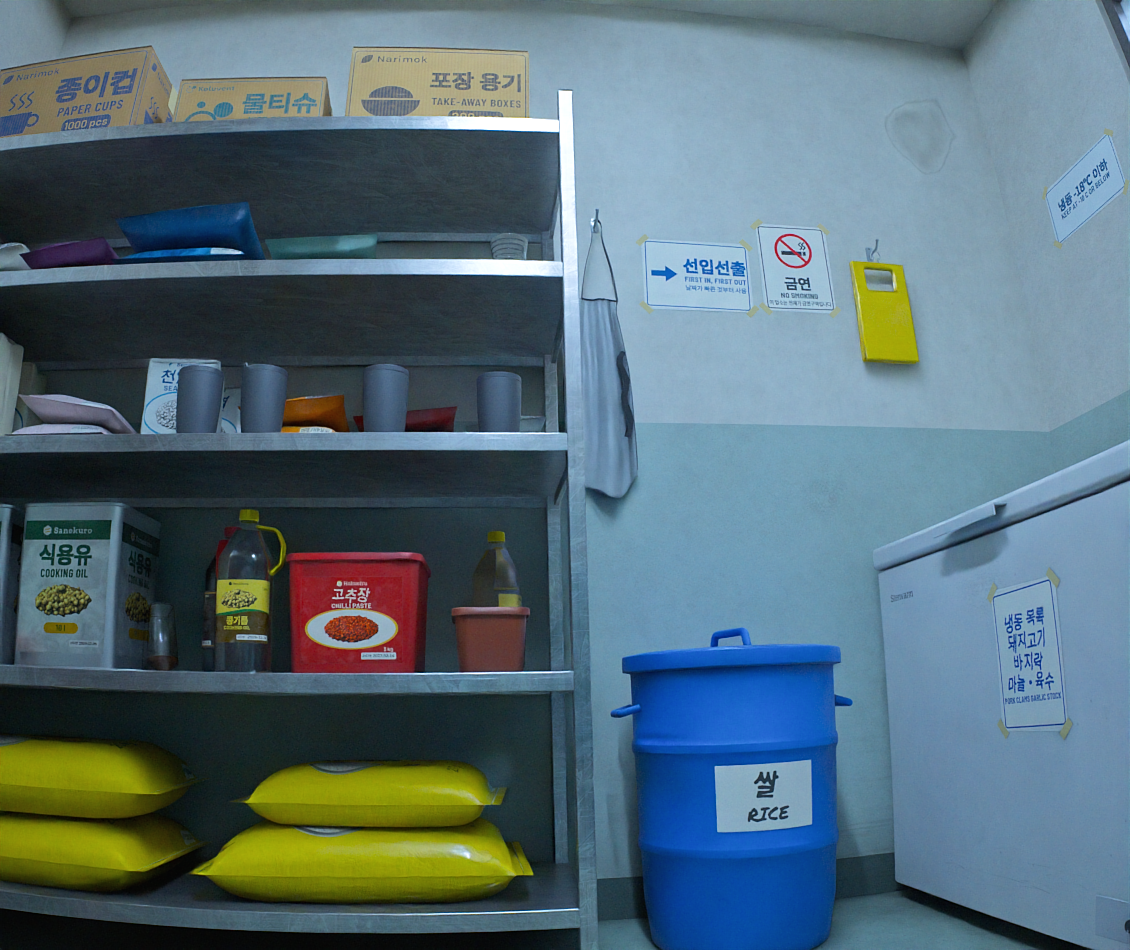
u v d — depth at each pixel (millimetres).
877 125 2557
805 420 2293
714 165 2448
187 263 1665
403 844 1529
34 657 1602
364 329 2010
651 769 1721
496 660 1644
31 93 1822
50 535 1659
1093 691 1305
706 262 2367
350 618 1666
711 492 2218
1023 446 2354
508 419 1723
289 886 1469
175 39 2371
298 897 1476
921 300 2423
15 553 1695
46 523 1664
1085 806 1299
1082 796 1310
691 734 1659
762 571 2185
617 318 2259
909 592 1972
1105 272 2084
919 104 2602
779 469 2253
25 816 1474
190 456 1698
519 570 2120
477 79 1950
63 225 2069
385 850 1516
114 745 1569
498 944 1754
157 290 1751
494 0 2512
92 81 1835
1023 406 2384
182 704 1958
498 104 1939
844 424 2303
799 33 2613
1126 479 1254
